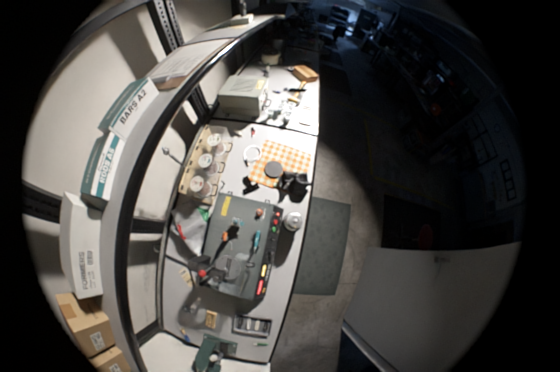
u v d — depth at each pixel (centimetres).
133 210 17.8
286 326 113.4
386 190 164.0
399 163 179.1
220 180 74.9
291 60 114.6
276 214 64.7
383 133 193.2
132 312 34.4
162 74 25.5
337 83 221.2
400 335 38.8
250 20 41.7
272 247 62.7
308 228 146.1
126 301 11.9
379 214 154.2
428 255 58.1
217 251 56.4
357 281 130.6
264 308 57.7
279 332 53.2
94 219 12.5
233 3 41.4
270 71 105.2
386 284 87.6
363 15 259.0
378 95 228.4
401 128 192.9
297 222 59.7
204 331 49.6
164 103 22.1
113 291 10.7
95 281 8.7
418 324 32.1
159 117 21.0
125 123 17.5
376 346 49.4
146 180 58.1
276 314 56.9
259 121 86.8
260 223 60.9
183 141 84.3
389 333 49.3
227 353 45.3
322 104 197.8
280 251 66.8
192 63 26.4
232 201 62.8
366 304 96.6
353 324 93.8
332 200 155.6
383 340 48.7
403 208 157.7
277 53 99.7
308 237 143.5
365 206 156.1
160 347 30.8
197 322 51.1
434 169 187.7
